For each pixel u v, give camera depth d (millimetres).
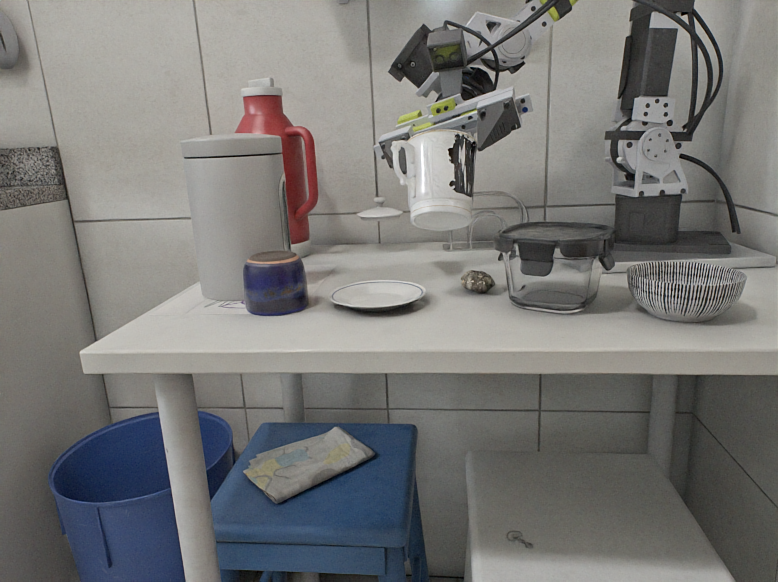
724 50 909
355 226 1050
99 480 1085
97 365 555
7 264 945
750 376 868
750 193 859
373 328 578
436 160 600
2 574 930
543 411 1109
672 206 792
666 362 493
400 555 749
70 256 1098
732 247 801
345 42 967
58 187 1069
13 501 952
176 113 1030
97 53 1016
